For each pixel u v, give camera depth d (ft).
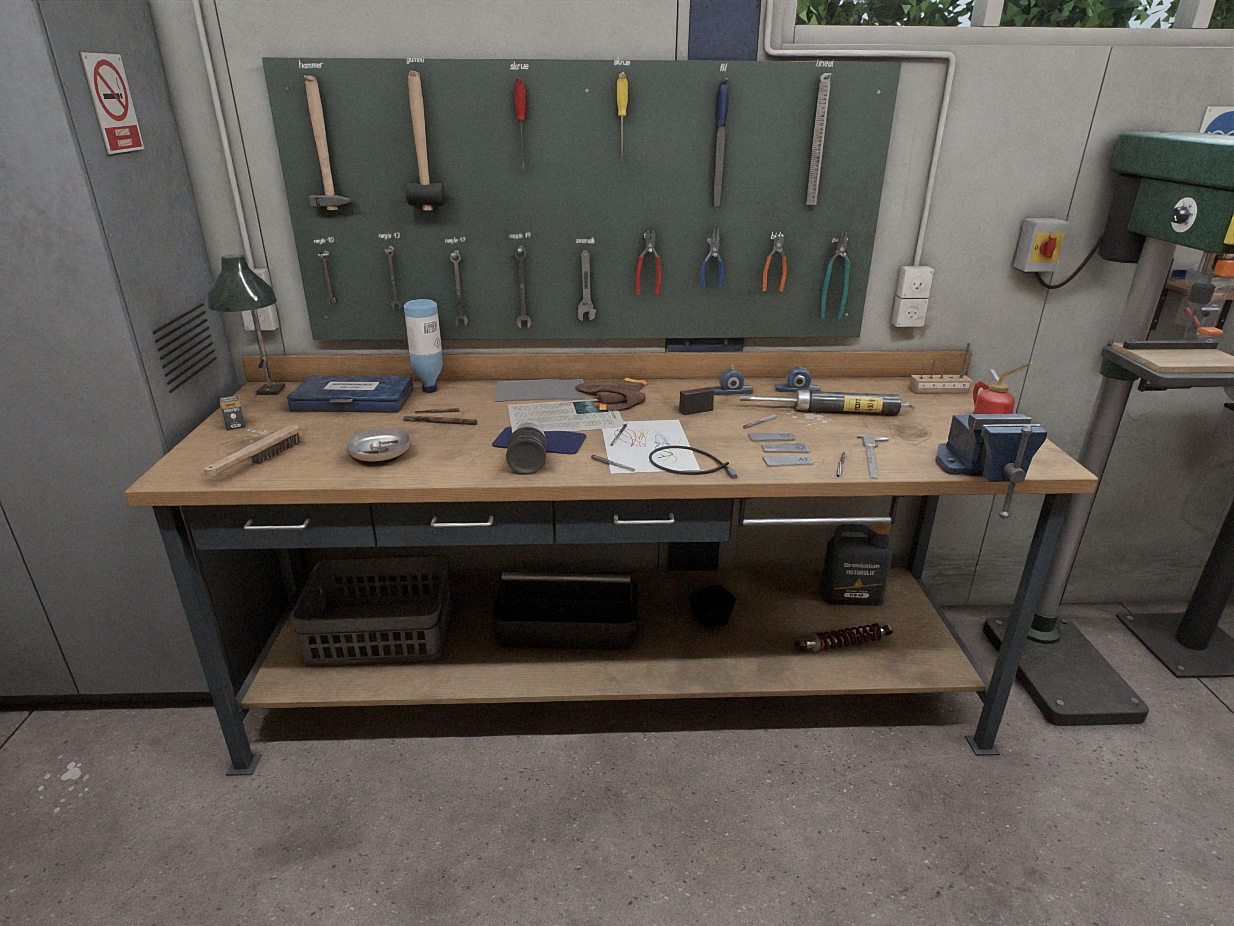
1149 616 8.937
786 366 7.626
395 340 7.432
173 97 6.415
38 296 5.633
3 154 5.196
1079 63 6.560
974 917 5.737
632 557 8.679
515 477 5.716
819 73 6.428
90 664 7.185
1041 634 8.313
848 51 6.397
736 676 7.110
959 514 8.585
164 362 6.246
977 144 6.824
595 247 7.006
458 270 6.974
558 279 7.125
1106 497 8.558
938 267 7.311
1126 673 8.126
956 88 6.612
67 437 6.144
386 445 6.083
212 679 6.425
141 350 5.927
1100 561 8.955
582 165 6.684
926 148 6.823
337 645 7.111
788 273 7.182
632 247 7.019
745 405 7.017
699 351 7.571
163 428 6.219
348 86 6.338
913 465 5.932
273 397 7.130
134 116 5.843
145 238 5.999
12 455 6.197
